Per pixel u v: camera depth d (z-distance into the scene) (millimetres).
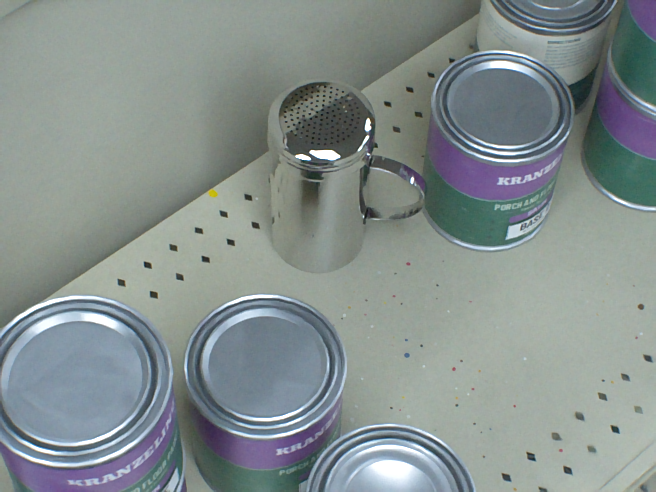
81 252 1123
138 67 1007
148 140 1080
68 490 780
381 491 877
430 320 1083
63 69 950
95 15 934
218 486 990
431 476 883
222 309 944
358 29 1183
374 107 1196
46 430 759
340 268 1107
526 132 1034
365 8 1167
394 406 1042
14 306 1108
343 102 1002
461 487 878
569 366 1064
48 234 1073
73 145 1017
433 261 1112
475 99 1050
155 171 1117
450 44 1237
